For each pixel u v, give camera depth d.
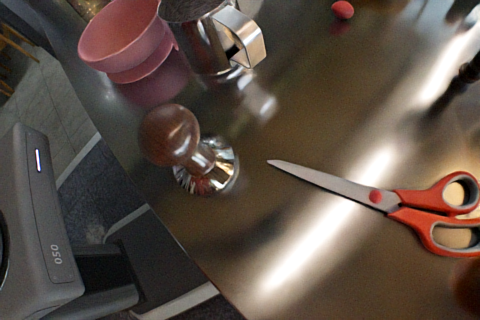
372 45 0.234
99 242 1.111
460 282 0.148
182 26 0.189
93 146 1.306
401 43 0.227
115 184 1.195
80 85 0.310
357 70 0.228
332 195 0.197
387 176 0.191
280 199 0.205
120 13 0.293
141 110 0.267
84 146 1.327
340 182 0.191
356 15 0.251
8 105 1.765
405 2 0.245
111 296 0.612
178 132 0.140
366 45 0.235
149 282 0.757
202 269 0.199
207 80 0.260
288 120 0.226
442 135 0.189
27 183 0.270
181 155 0.144
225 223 0.208
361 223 0.184
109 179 1.213
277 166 0.207
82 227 1.159
